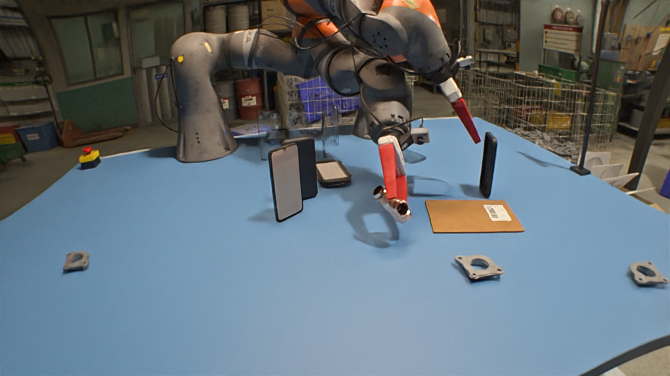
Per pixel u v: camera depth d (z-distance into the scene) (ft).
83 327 1.488
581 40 10.508
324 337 1.568
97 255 2.112
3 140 14.052
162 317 1.636
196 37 3.355
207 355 1.435
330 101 8.997
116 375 1.251
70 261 1.961
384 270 2.023
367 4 2.506
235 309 1.732
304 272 2.023
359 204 2.780
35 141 14.484
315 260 2.129
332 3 2.643
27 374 1.234
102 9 13.910
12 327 1.468
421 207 2.707
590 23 12.759
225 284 1.916
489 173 2.699
